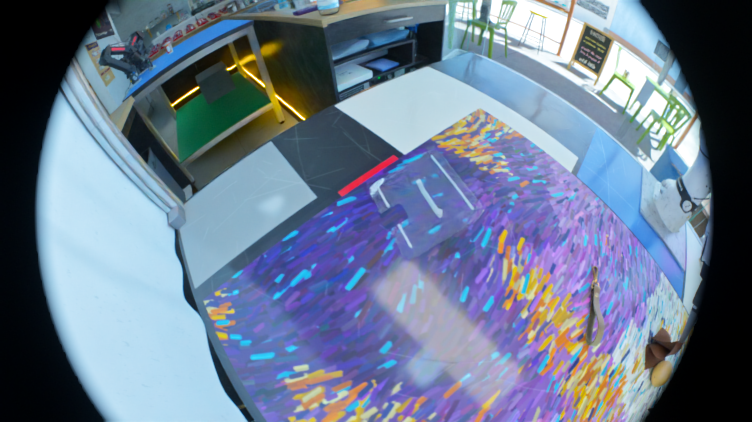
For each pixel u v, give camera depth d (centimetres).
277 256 42.6
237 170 55.8
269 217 47.4
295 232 45.1
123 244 25.4
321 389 30.0
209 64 234.1
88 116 19.3
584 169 49.8
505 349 31.1
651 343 22.2
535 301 34.5
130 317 18.5
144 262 29.9
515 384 27.6
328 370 31.7
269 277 40.4
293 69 123.1
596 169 49.7
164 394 16.5
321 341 34.3
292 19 85.8
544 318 32.6
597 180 47.6
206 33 125.4
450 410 27.0
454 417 26.2
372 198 48.1
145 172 36.1
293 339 34.5
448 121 60.1
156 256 34.1
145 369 16.3
